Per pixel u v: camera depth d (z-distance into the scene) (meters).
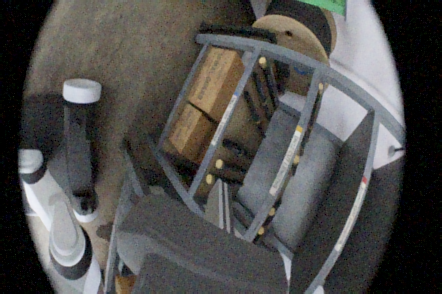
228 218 0.097
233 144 0.620
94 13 0.360
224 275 0.052
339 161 0.575
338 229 0.279
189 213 0.066
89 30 0.380
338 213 0.335
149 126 0.853
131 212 0.059
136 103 0.733
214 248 0.060
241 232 0.838
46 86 0.284
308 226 0.656
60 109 0.309
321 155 0.698
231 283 0.052
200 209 0.542
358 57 0.487
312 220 0.651
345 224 0.248
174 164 1.139
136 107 0.742
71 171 0.397
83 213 0.440
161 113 0.885
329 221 0.389
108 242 0.858
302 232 0.669
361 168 0.263
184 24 0.739
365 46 0.377
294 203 0.742
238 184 0.841
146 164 0.936
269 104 0.824
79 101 0.355
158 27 0.641
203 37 0.778
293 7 0.467
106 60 0.513
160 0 0.571
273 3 0.573
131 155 0.673
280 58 0.496
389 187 0.221
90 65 0.456
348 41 0.489
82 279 0.144
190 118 0.742
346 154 0.478
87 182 0.477
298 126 0.399
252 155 0.912
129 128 0.753
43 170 0.220
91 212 0.507
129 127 0.751
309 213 0.673
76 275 0.134
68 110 0.323
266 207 0.408
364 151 0.269
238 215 0.960
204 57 0.766
